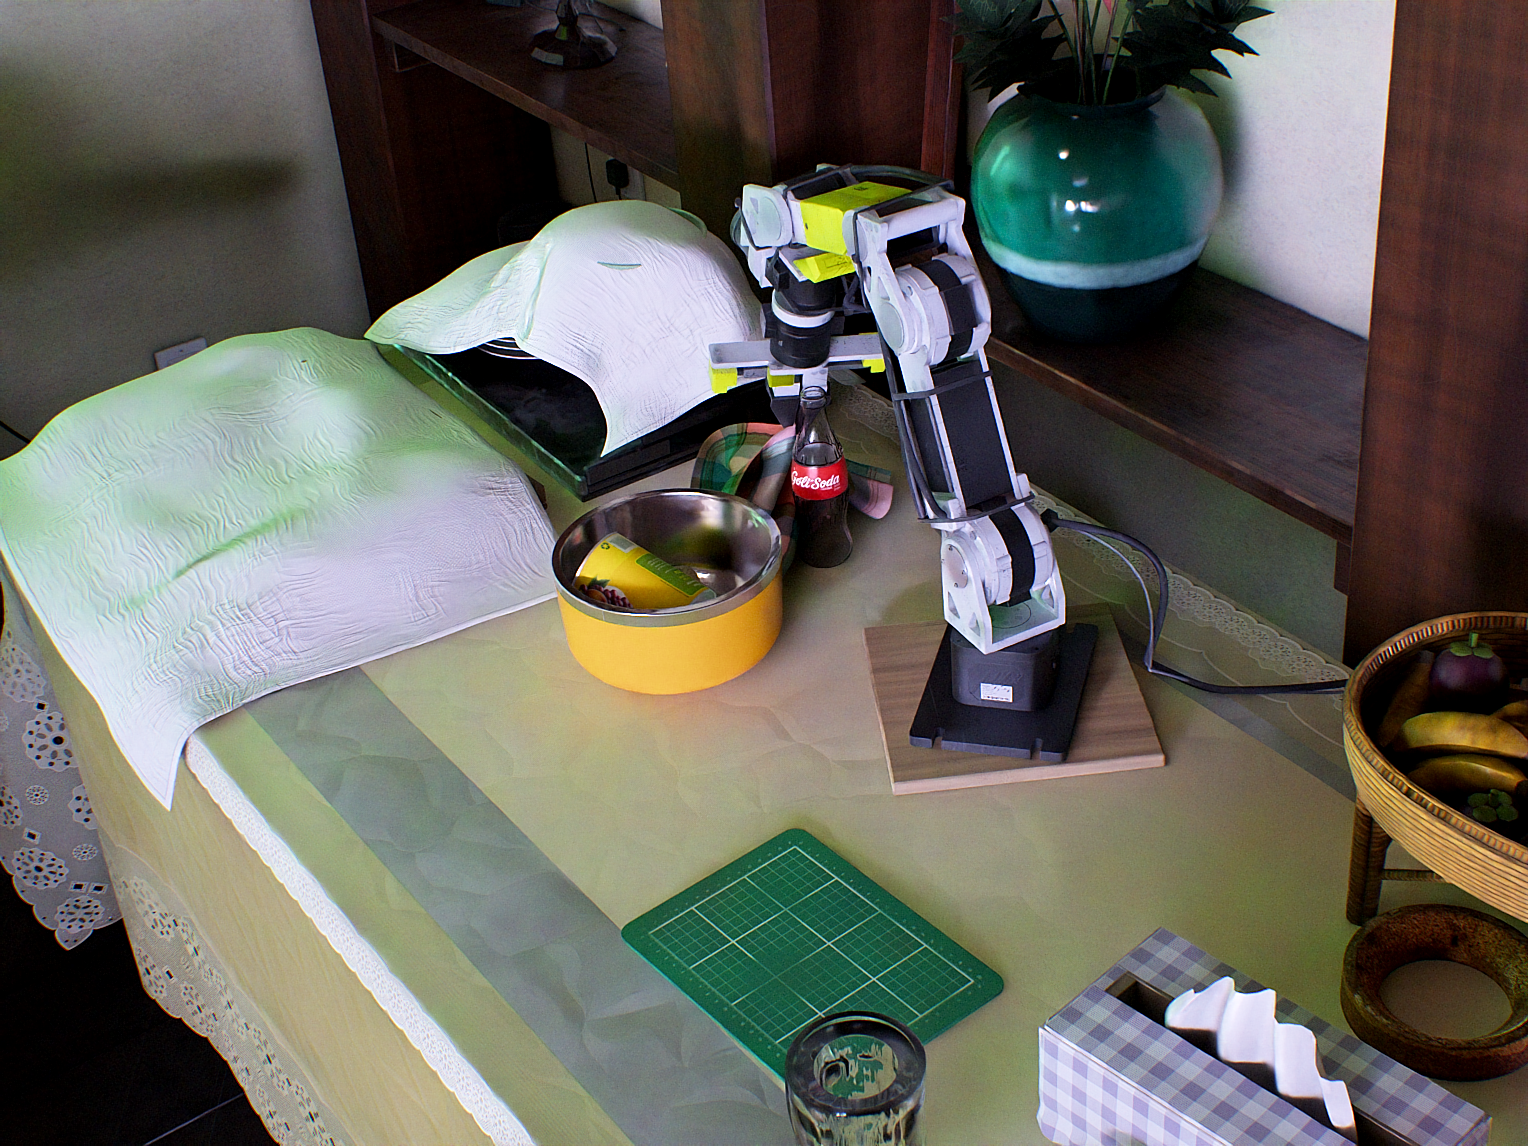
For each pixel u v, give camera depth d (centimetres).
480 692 189.5
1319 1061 131.4
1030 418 266.5
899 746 176.8
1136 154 203.4
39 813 248.2
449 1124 164.6
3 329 325.7
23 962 274.6
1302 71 209.1
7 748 245.0
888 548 204.1
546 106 282.7
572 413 228.8
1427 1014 150.1
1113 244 205.5
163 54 323.2
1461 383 169.3
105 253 330.3
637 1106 148.1
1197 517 246.9
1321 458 196.3
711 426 224.4
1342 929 157.6
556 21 310.1
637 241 217.0
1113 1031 138.5
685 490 196.9
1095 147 203.7
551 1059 152.3
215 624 195.9
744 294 217.1
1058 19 208.3
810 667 189.2
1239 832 167.2
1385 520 181.8
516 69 294.9
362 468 211.5
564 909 165.3
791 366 196.3
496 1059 152.5
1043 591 178.2
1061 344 218.0
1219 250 227.8
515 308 226.4
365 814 176.5
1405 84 163.1
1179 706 180.8
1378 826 152.5
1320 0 203.9
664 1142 145.2
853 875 165.8
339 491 207.8
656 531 198.4
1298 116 211.6
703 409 218.5
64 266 327.3
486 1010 156.8
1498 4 153.6
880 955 158.3
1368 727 156.1
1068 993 154.2
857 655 190.2
